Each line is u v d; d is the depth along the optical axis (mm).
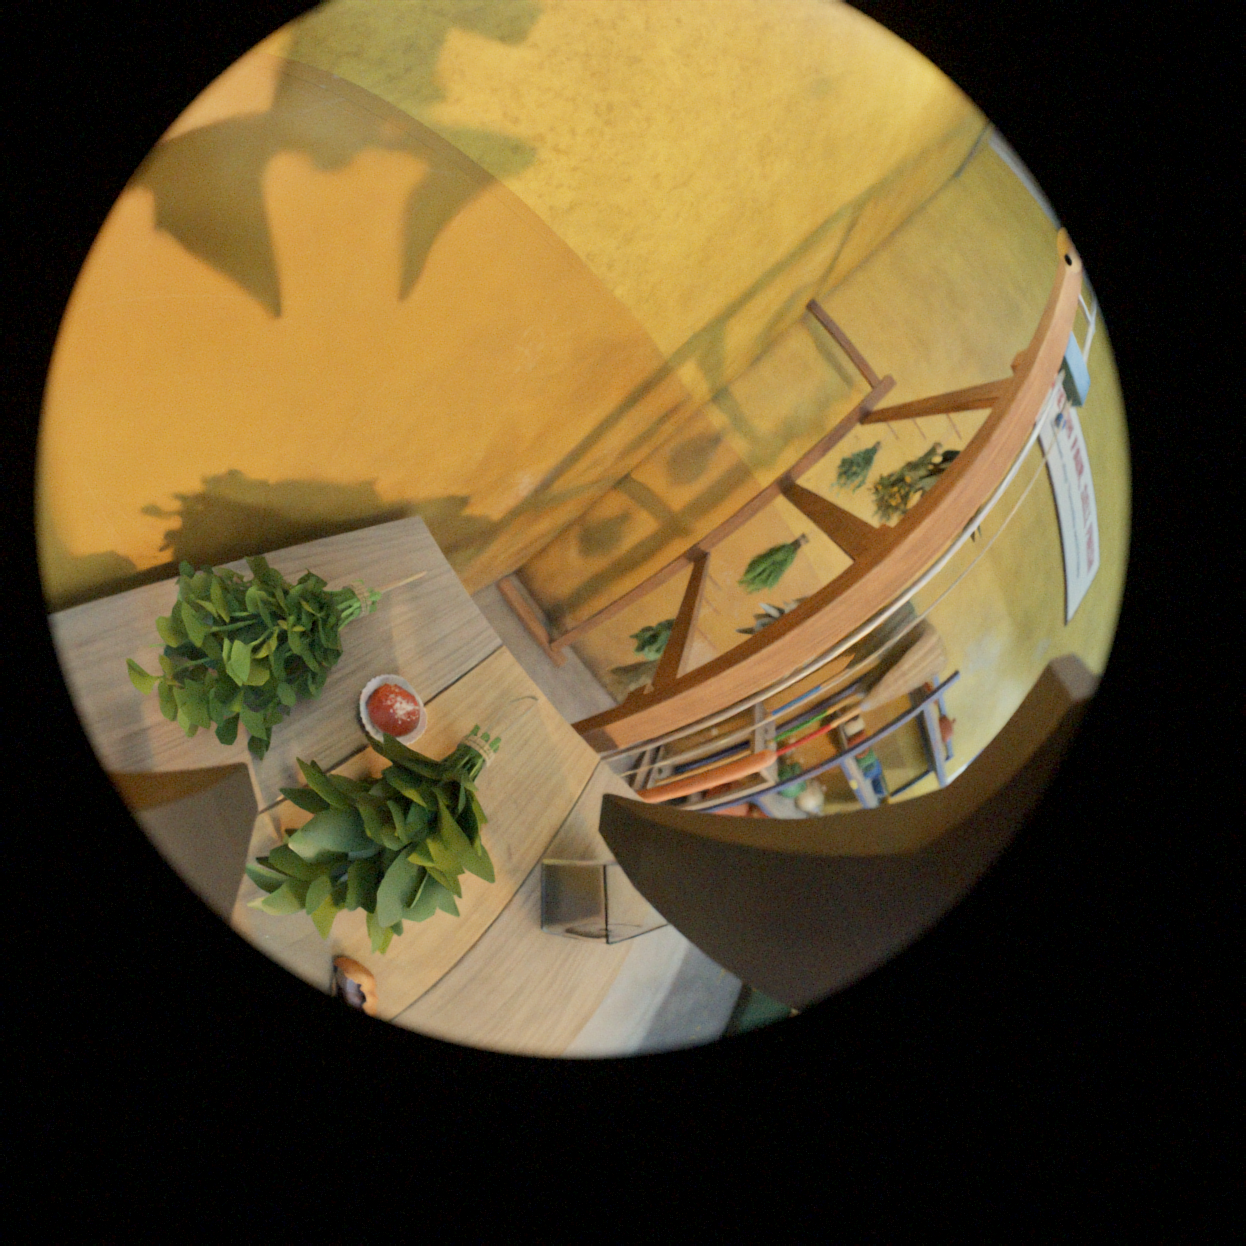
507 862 172
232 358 97
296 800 94
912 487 482
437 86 59
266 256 76
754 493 1193
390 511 350
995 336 581
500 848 180
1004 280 445
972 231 472
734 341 718
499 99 80
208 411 101
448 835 114
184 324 60
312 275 104
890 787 927
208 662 91
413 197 107
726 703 329
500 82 70
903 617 877
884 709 991
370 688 202
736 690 324
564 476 755
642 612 1427
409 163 89
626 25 51
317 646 164
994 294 518
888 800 757
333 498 253
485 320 220
